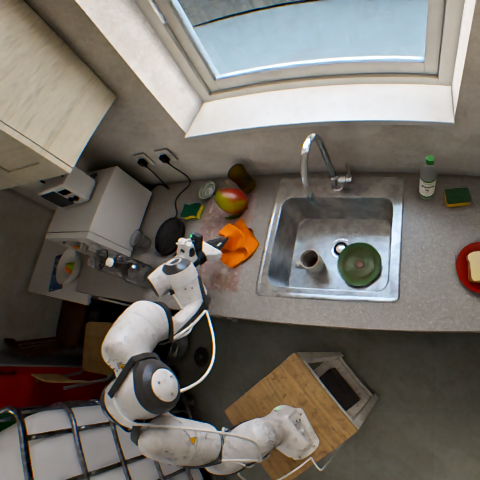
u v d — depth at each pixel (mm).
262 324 1748
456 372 1700
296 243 1166
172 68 635
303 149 694
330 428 896
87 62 404
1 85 223
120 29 397
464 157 996
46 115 339
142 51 494
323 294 926
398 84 855
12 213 864
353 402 1396
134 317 414
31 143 318
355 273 1126
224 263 947
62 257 989
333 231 1189
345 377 1530
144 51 501
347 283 1117
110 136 699
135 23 434
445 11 602
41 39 270
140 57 495
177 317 589
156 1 436
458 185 1087
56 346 1056
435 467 1491
